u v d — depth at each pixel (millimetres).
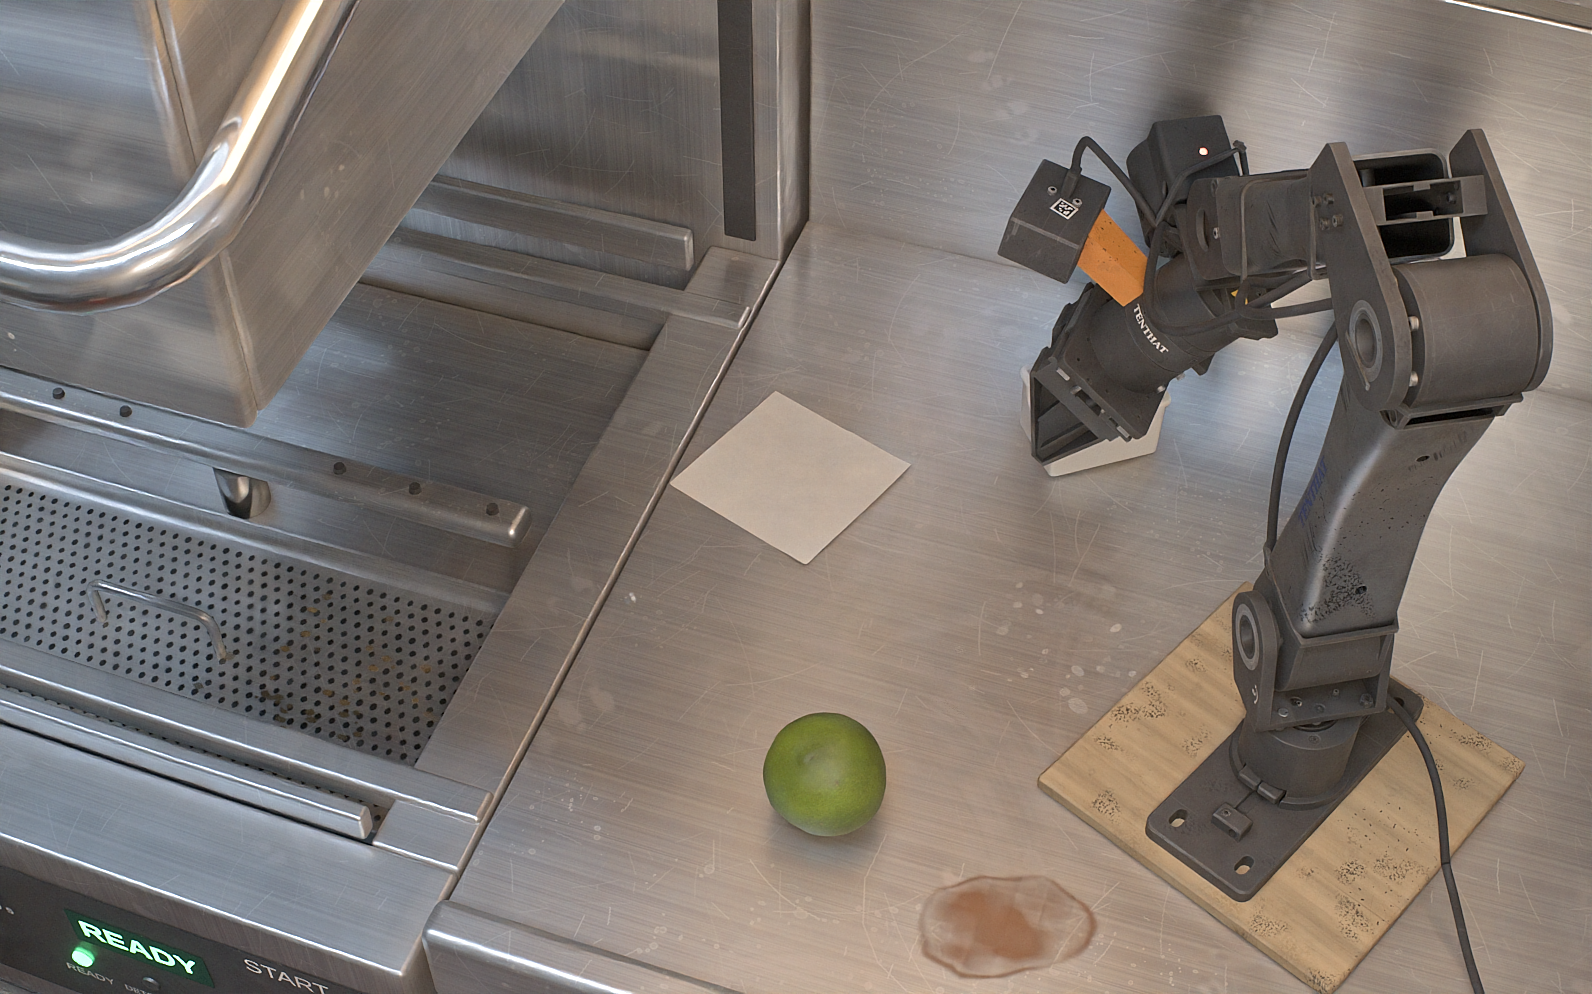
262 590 1502
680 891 1192
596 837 1217
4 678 1306
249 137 718
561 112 1531
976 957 1162
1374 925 1159
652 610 1332
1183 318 1237
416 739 1413
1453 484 1403
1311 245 1001
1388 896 1172
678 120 1499
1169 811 1201
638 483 1411
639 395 1468
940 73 1448
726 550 1365
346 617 1485
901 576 1350
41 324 840
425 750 1264
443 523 1459
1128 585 1344
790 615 1329
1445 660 1301
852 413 1449
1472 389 921
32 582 1507
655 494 1405
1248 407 1452
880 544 1368
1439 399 925
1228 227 1120
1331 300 975
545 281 1545
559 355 1655
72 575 1511
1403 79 1325
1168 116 1409
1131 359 1274
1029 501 1393
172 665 1456
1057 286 1537
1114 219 1489
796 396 1461
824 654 1308
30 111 748
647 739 1264
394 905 1190
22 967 1361
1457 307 905
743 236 1554
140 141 740
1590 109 1291
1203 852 1182
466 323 1680
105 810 1233
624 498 1402
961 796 1235
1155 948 1165
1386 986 1146
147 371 838
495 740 1269
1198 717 1259
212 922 1195
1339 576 1075
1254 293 1235
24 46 724
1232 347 1493
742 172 1509
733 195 1528
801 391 1464
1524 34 1270
